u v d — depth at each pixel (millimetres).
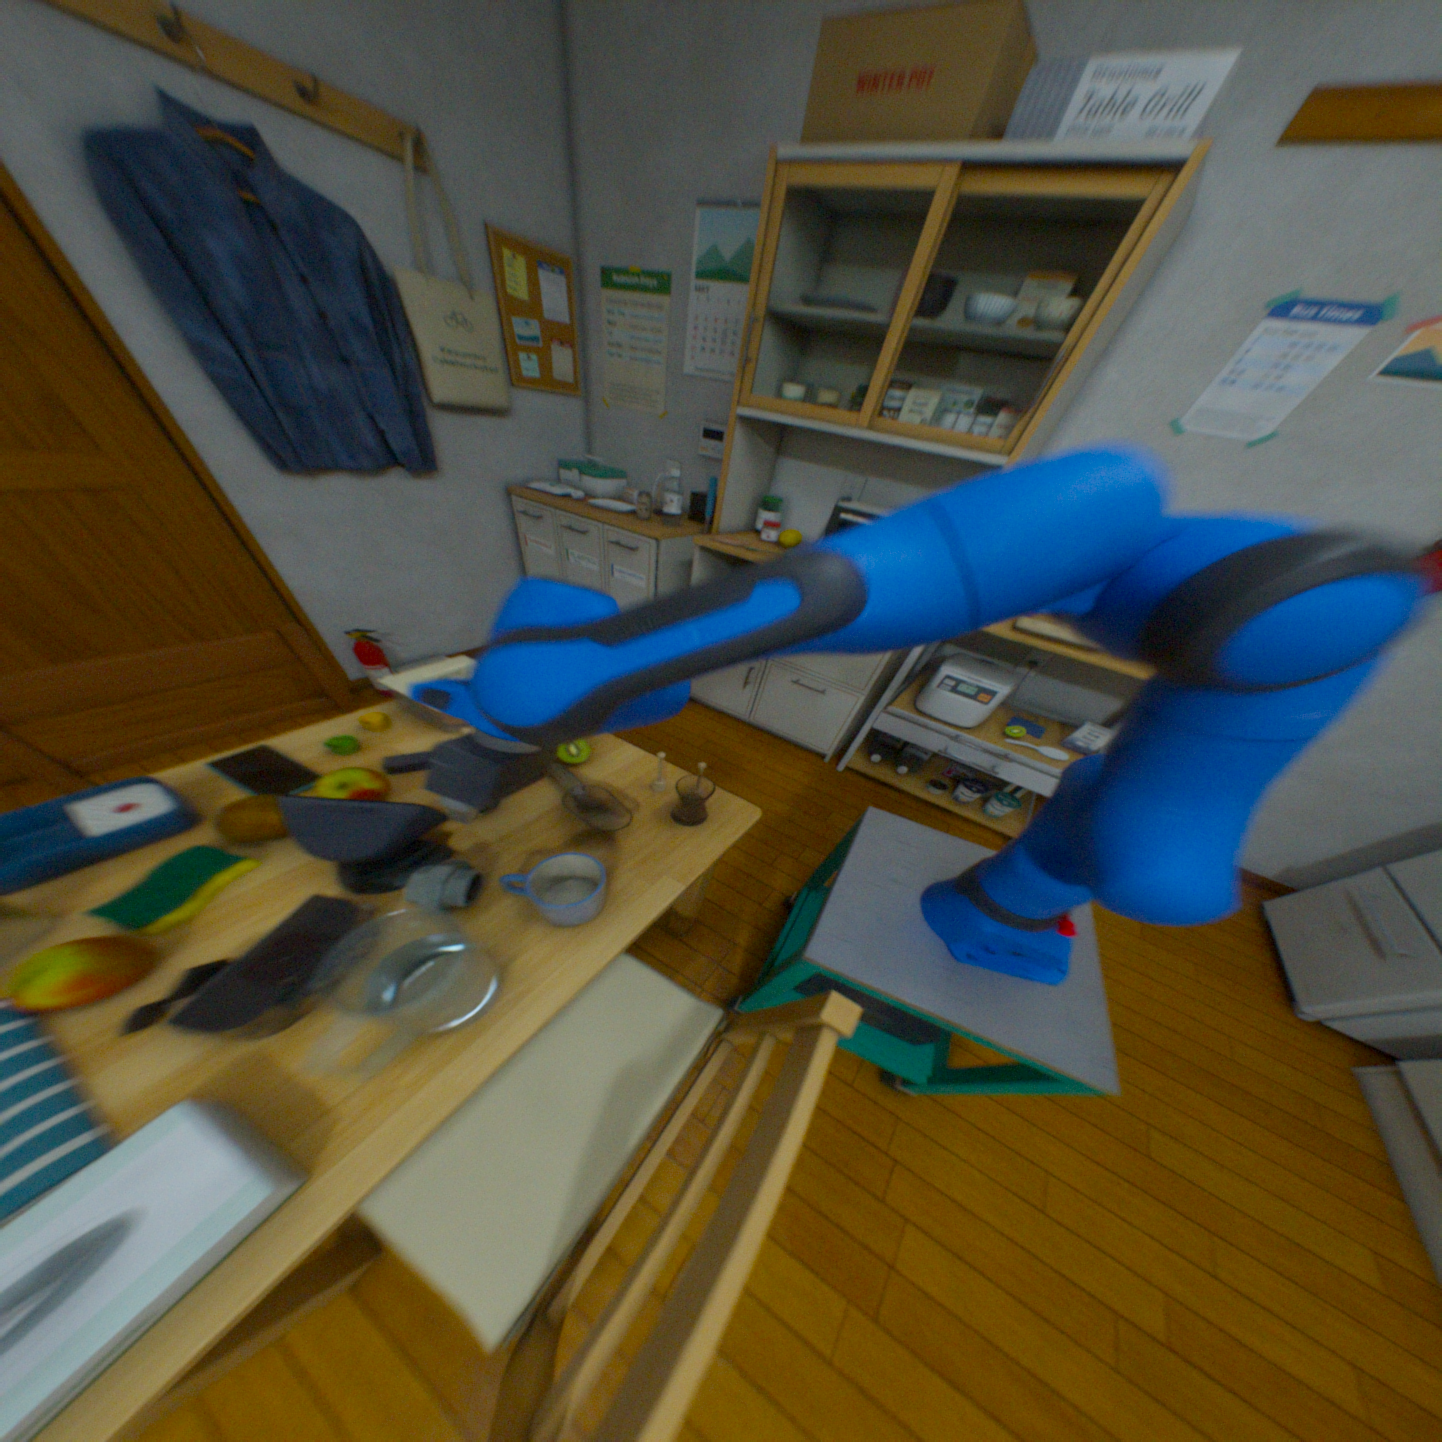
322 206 1016
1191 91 689
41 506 1017
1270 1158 981
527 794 689
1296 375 948
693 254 1323
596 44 1153
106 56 787
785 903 1272
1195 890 366
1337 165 794
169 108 834
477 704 277
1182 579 235
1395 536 1017
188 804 568
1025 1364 707
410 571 1676
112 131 803
